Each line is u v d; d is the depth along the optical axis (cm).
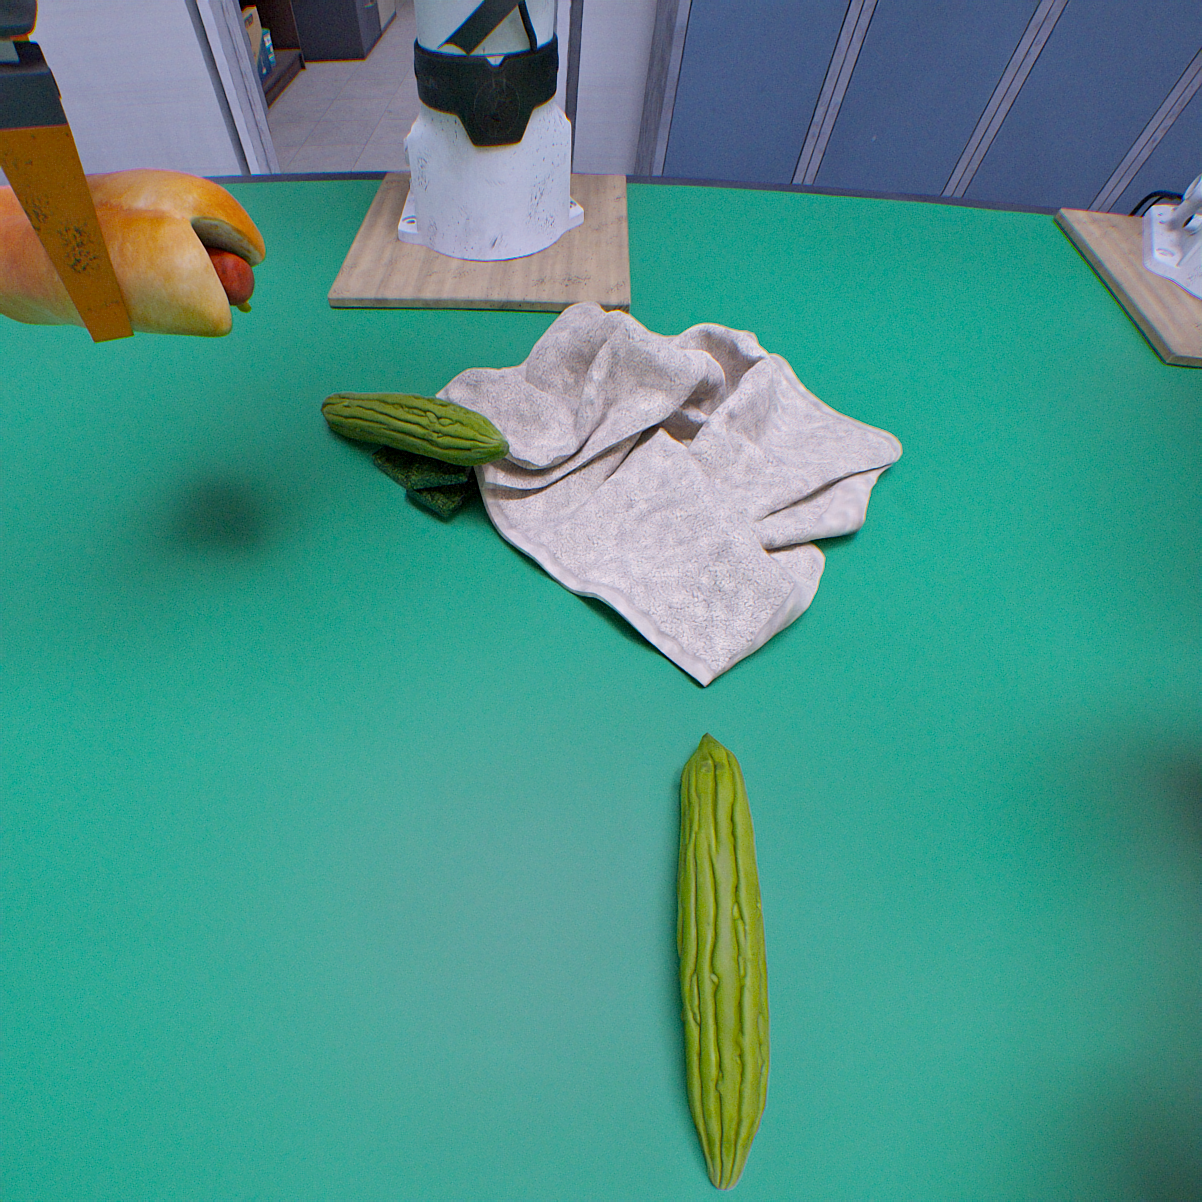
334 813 29.7
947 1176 22.0
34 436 44.2
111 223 20.1
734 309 49.2
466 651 33.8
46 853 29.0
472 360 46.3
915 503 38.4
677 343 40.1
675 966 26.1
